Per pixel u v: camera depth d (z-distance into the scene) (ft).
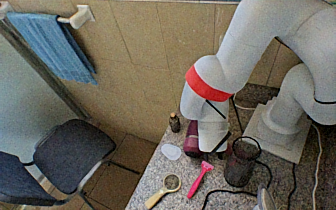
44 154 4.185
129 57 3.054
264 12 0.977
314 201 1.807
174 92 3.279
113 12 2.478
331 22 0.909
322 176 1.932
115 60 3.276
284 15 0.998
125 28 2.606
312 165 2.007
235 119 2.484
